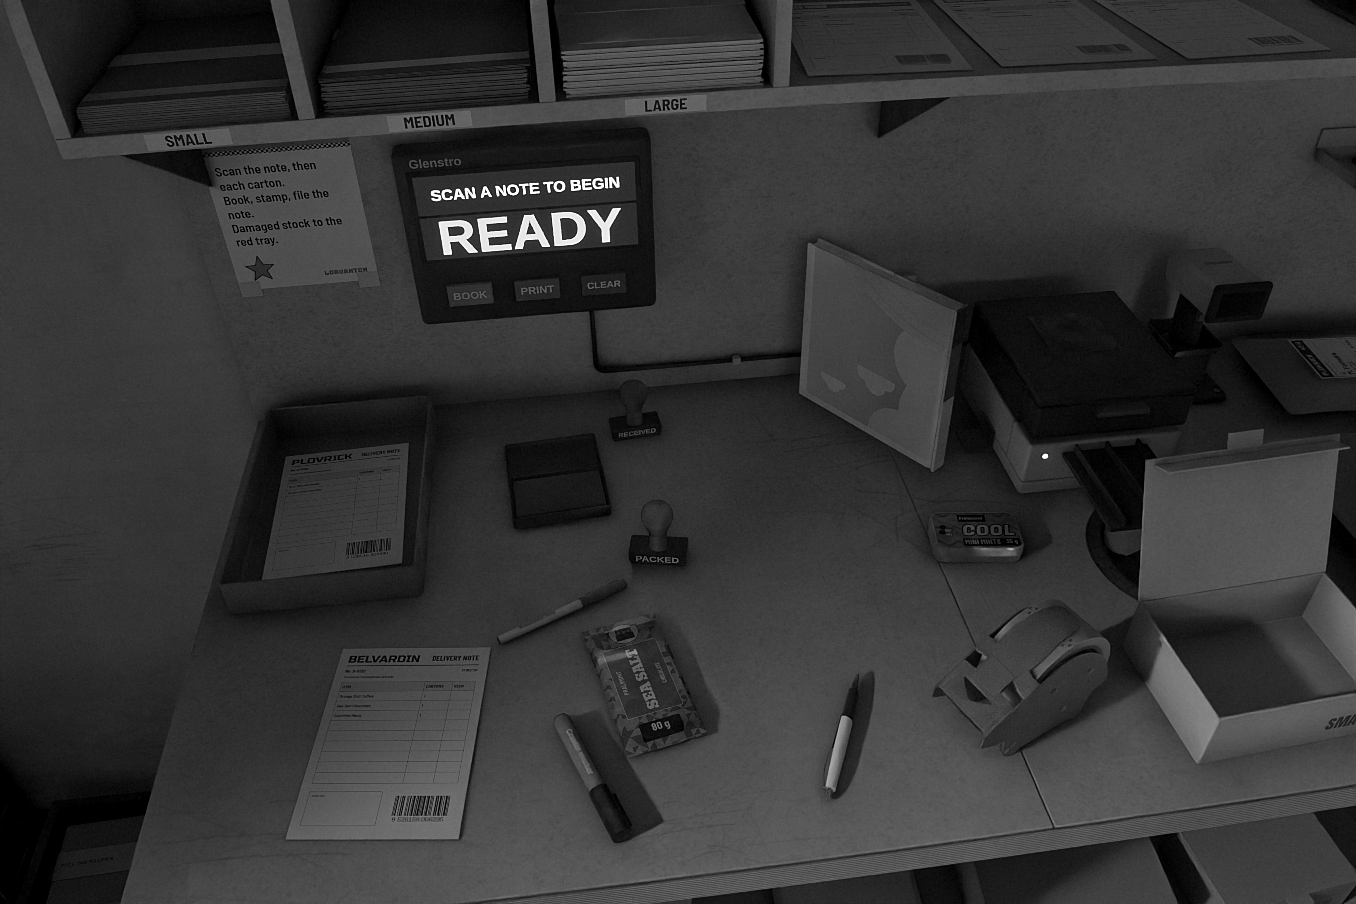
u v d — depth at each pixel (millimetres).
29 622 1551
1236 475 978
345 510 1212
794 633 1066
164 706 1700
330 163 1155
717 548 1162
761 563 1143
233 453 1407
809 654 1045
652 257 1202
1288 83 1233
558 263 1191
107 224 1189
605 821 892
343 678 1030
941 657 1038
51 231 1185
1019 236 1321
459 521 1203
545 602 1105
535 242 1169
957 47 989
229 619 1094
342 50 918
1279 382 1335
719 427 1327
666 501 1222
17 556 1471
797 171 1230
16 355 1276
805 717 987
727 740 969
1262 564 1011
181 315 1272
